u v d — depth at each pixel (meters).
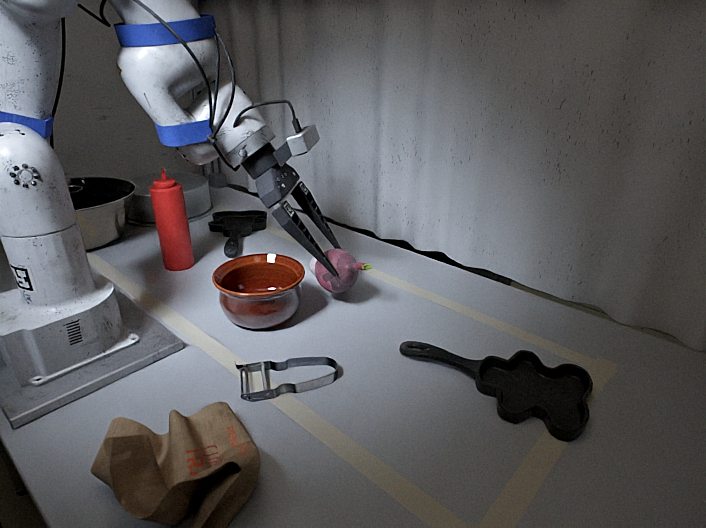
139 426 0.493
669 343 0.683
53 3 0.472
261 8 1.065
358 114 0.973
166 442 0.499
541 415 0.537
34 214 0.523
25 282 0.555
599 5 0.627
